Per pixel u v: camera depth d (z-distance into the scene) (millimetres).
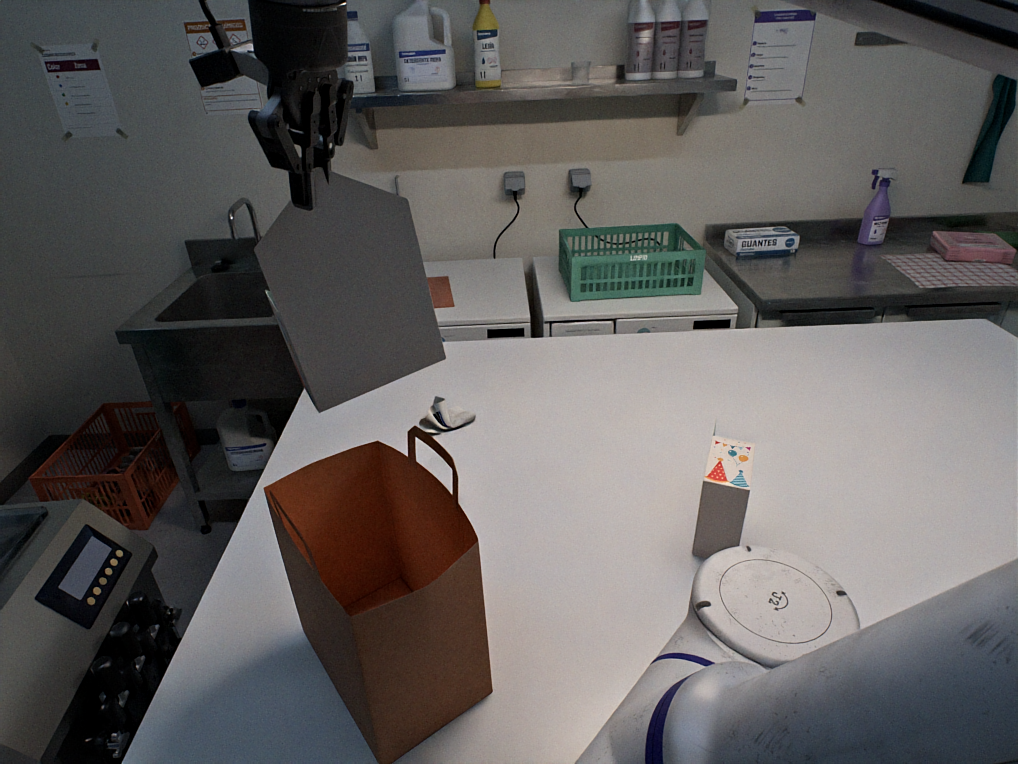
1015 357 1594
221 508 2509
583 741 797
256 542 1133
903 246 2264
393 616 667
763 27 2107
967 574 999
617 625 947
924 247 2247
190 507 2315
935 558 1031
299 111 521
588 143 2285
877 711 321
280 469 1318
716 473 998
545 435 1385
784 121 2254
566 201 2387
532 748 792
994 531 1077
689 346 1721
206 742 815
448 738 807
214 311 2402
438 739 807
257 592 1031
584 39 2121
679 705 464
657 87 1973
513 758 782
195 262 2431
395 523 976
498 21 2093
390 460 910
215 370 2039
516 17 2087
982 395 1448
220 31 536
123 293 2548
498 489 1233
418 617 689
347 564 966
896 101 2224
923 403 1430
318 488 889
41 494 2324
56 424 2853
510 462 1306
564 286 2142
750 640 590
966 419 1368
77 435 2553
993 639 277
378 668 693
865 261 2148
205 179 2333
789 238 2217
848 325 1793
